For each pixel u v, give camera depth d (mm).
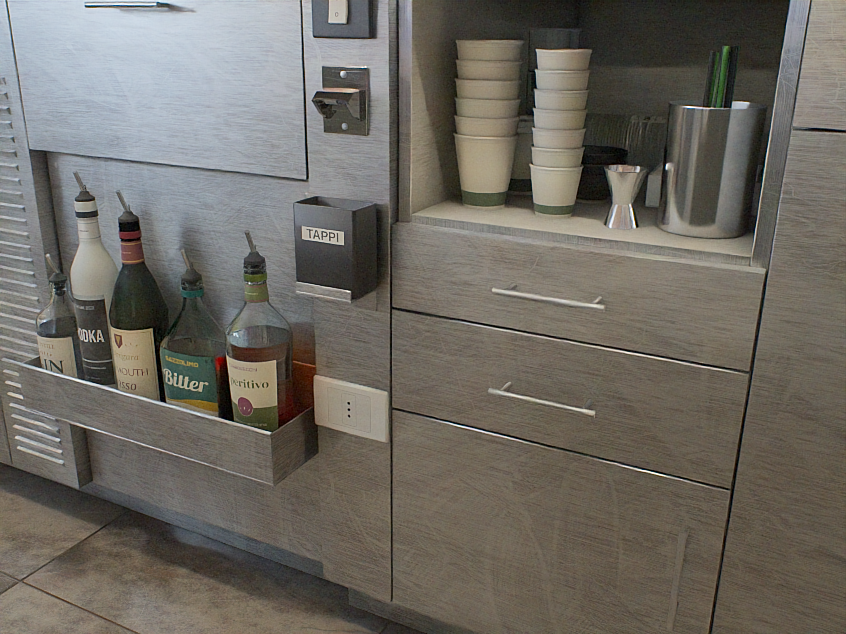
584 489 978
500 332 968
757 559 903
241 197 1125
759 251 826
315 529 1250
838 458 830
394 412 1077
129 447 1400
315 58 975
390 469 1110
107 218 1260
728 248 859
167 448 1175
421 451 1075
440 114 1027
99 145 1183
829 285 786
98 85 1149
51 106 1204
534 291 932
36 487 1649
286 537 1285
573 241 914
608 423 938
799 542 875
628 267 873
